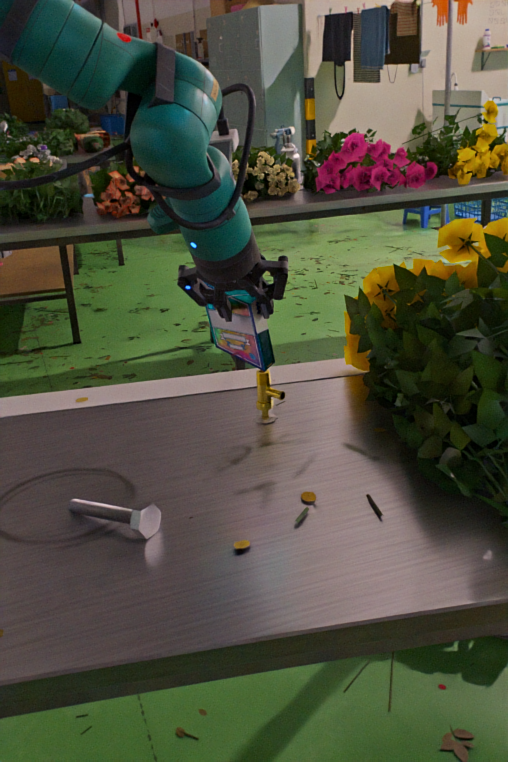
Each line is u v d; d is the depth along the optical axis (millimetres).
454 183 3579
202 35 10805
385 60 7234
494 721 1757
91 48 666
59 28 653
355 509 993
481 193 3554
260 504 1018
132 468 1132
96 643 793
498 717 1767
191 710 1837
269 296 975
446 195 3479
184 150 698
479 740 1713
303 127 8034
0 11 646
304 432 1205
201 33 10833
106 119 16765
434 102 8093
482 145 3552
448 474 976
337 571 877
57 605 853
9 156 5010
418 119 8340
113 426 1268
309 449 1152
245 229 849
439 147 3626
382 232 6509
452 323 1223
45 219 3326
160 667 776
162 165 711
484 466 972
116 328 4553
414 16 6091
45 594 873
